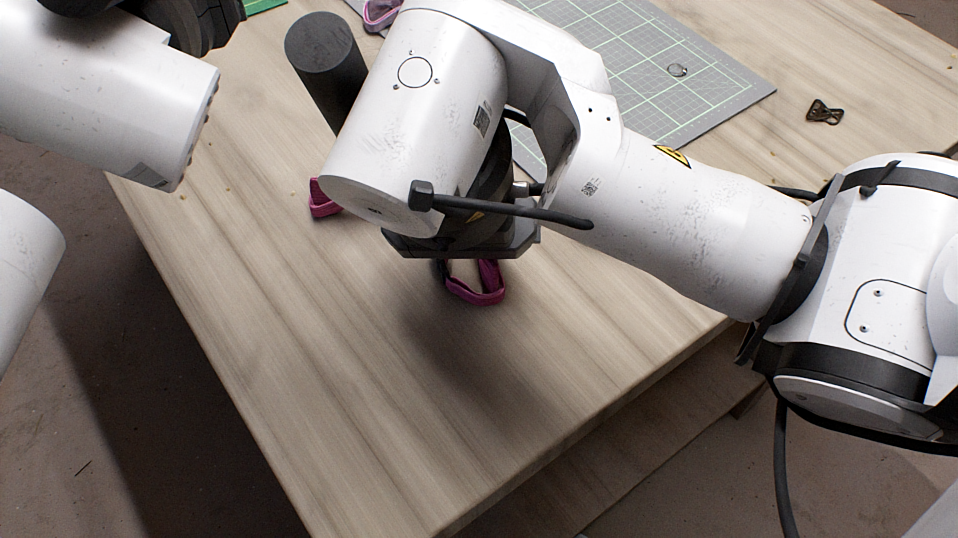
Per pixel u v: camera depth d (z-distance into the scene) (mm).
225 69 771
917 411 299
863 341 315
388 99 327
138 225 641
